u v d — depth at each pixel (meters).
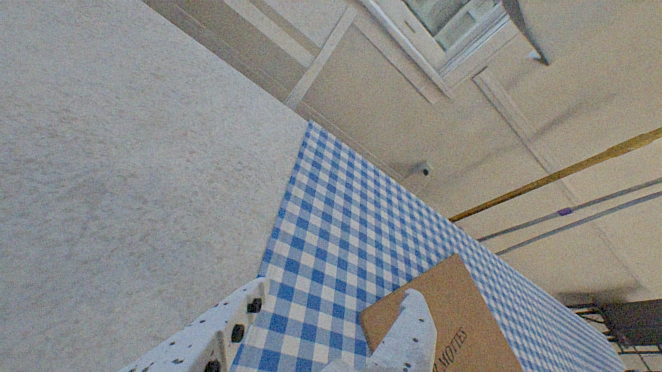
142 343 0.091
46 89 0.113
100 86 0.130
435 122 1.272
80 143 0.111
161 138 0.137
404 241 0.244
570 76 1.032
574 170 0.959
